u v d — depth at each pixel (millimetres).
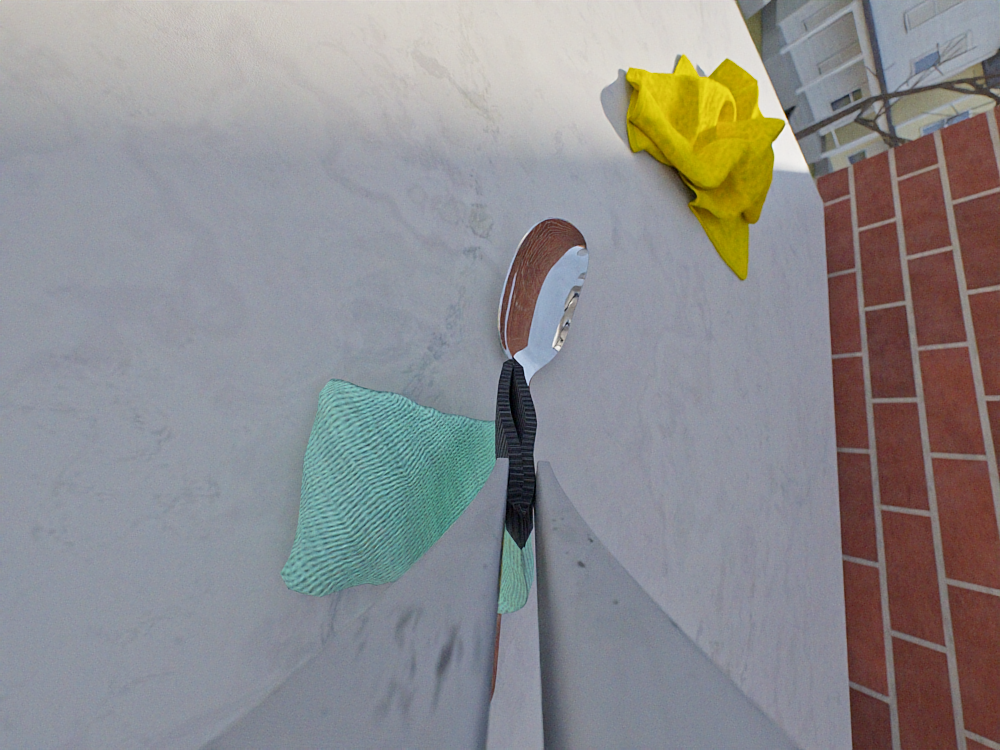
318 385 138
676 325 325
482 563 60
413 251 168
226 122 127
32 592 92
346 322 146
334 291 144
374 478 124
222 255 123
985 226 664
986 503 568
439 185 180
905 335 699
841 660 571
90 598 98
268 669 120
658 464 285
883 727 575
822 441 625
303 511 119
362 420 125
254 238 129
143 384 108
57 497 96
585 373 238
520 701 182
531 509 101
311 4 149
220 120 126
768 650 389
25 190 97
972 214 682
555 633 50
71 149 103
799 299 616
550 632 54
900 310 716
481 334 188
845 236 828
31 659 91
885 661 594
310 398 136
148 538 106
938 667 554
